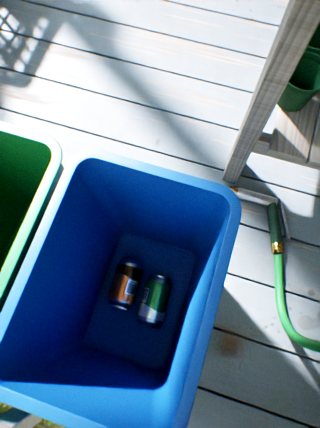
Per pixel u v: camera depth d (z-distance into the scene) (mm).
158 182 509
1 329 426
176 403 423
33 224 469
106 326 819
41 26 1115
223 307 831
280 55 480
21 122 1004
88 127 995
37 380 467
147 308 769
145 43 1085
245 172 941
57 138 985
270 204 883
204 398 770
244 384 778
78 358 663
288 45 460
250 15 1112
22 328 472
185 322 640
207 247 665
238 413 760
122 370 683
